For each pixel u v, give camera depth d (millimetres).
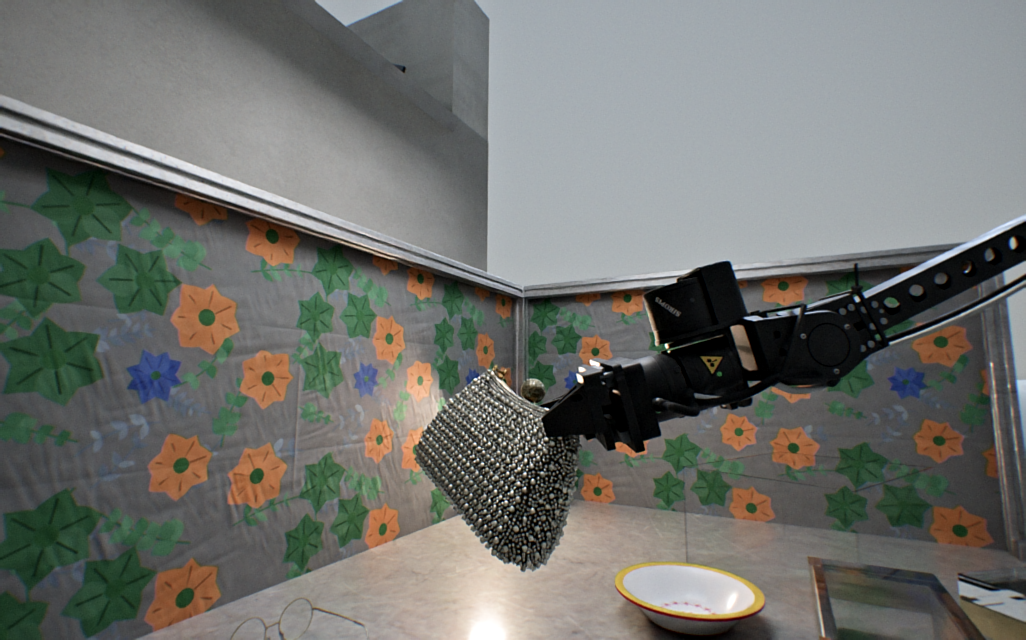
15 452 619
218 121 1052
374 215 1445
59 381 660
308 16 1267
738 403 432
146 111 931
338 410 1060
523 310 1734
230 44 1085
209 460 822
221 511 835
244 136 1102
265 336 922
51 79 810
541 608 824
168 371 776
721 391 421
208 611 806
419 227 1624
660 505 1487
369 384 1141
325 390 1034
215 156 1042
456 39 1884
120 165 700
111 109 882
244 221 899
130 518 721
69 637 654
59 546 650
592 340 1644
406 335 1260
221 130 1056
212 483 824
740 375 419
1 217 619
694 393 417
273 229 949
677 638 729
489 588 904
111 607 695
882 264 1262
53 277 660
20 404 625
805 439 1332
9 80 765
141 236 753
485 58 2070
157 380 762
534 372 1731
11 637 606
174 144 972
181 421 788
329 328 1051
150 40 944
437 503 1330
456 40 1884
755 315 426
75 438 671
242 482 869
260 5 1154
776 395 1376
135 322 740
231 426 857
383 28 2051
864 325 429
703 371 420
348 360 1092
